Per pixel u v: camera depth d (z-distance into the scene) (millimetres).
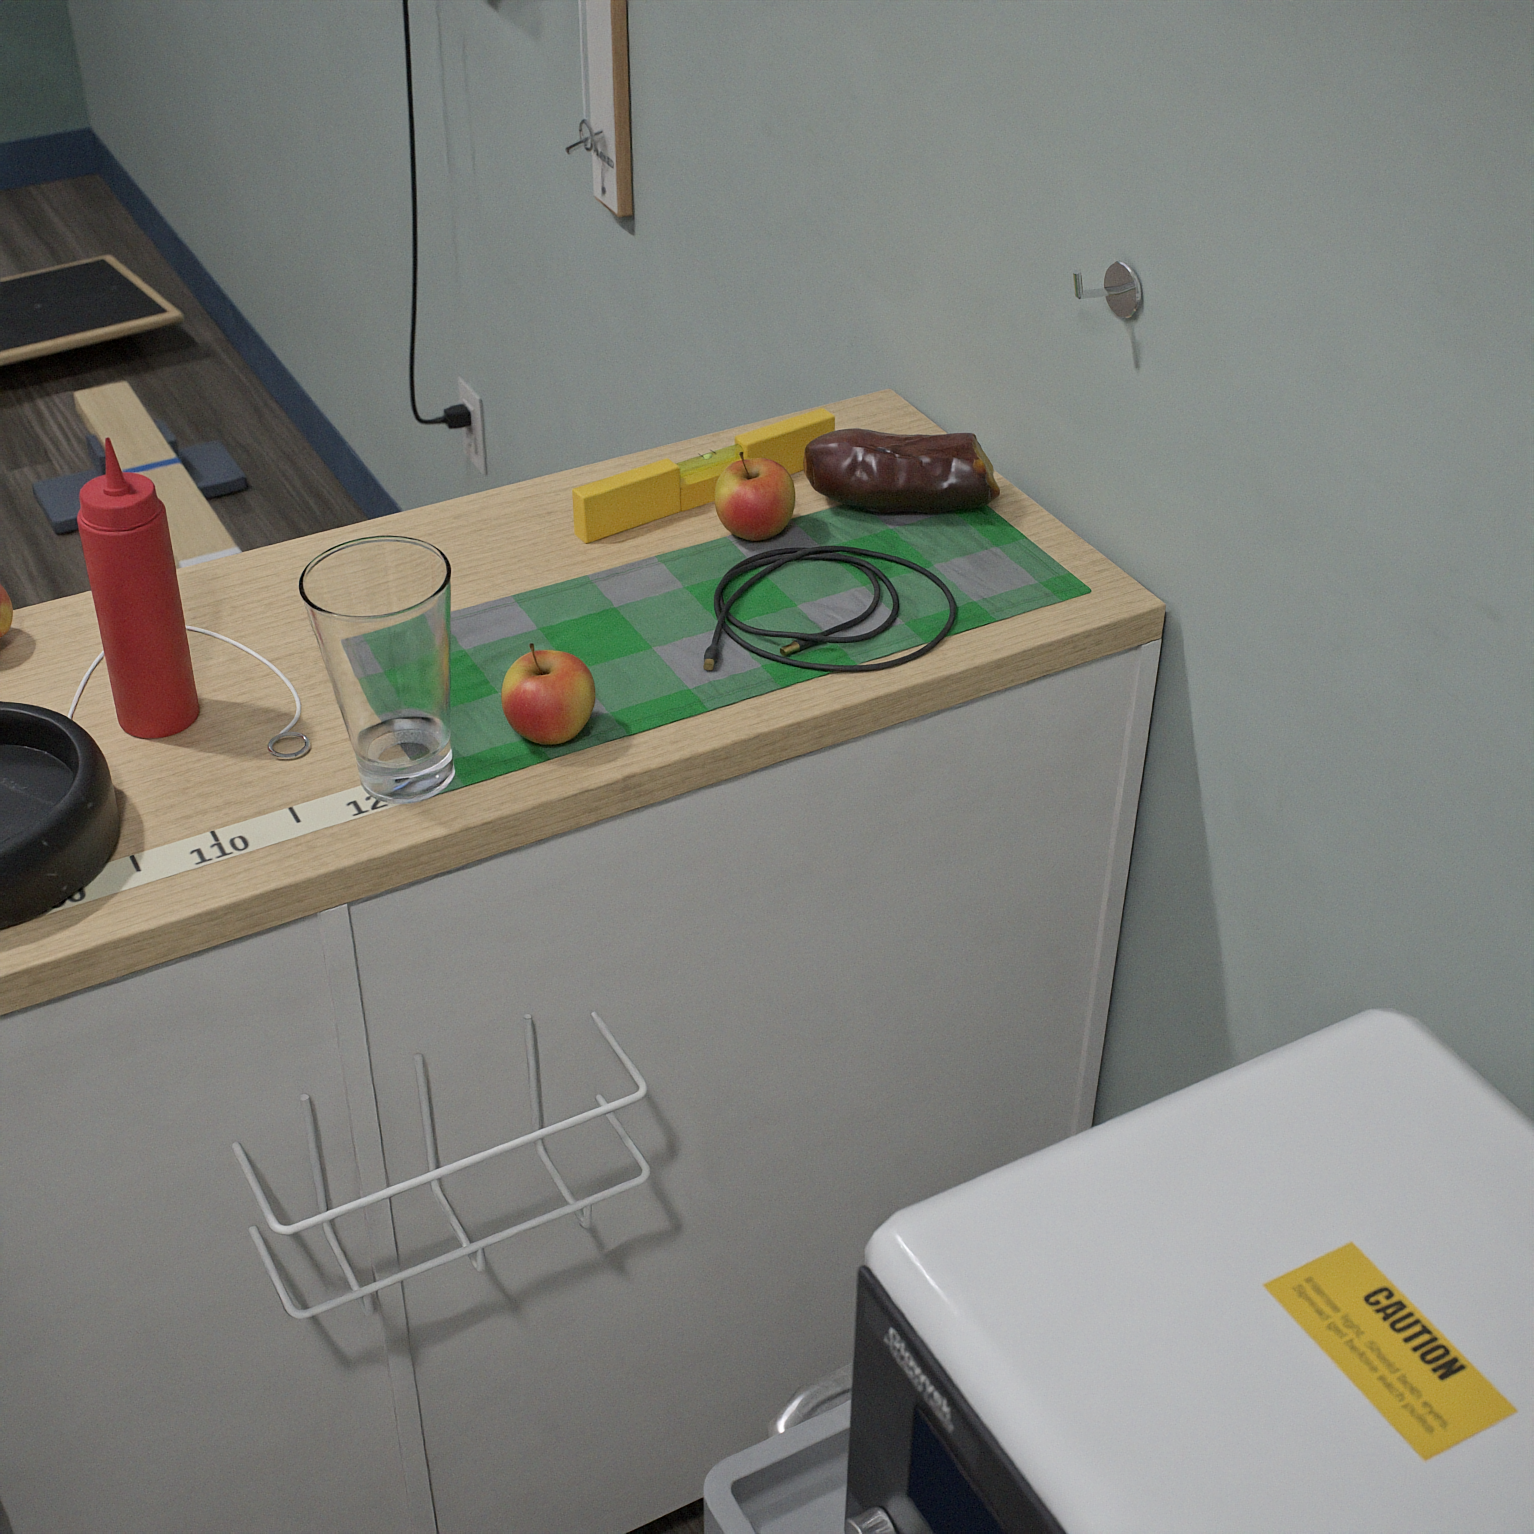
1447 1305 911
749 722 1419
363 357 3197
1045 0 1480
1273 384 1383
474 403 2789
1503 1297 914
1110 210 1483
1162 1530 823
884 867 1553
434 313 2844
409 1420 1618
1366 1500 835
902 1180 1777
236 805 1344
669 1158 1611
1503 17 1134
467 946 1392
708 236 2051
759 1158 1666
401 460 3176
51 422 3665
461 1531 1738
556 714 1361
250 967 1312
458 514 1631
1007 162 1576
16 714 1333
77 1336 1409
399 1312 1545
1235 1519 828
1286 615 1440
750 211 1959
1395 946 1438
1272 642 1461
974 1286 917
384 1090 1426
